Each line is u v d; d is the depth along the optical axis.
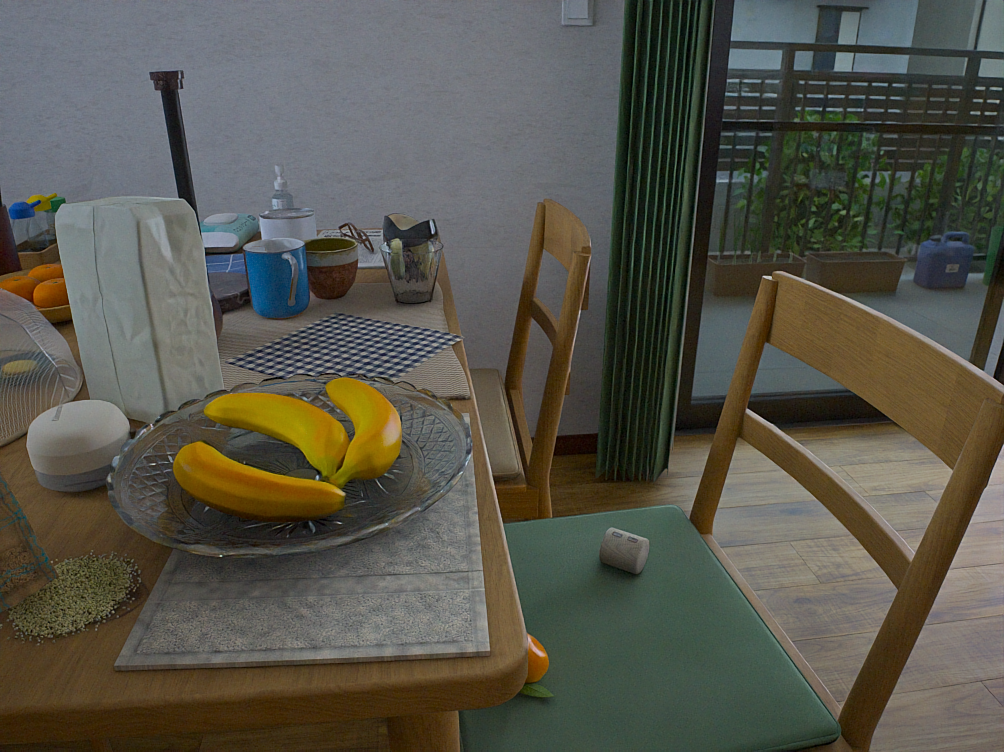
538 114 1.688
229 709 0.408
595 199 1.784
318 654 0.430
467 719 0.710
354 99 1.625
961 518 0.619
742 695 0.732
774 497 1.858
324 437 0.590
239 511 0.525
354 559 0.512
